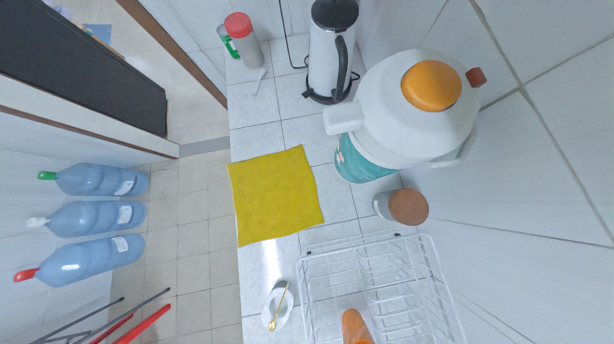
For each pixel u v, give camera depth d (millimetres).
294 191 449
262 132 498
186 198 1353
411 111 153
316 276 401
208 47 575
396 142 163
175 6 452
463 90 157
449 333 368
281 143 488
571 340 175
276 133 496
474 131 199
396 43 367
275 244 421
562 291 175
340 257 410
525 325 217
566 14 140
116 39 1792
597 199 142
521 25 168
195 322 1141
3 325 797
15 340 819
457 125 150
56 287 970
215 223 1300
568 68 144
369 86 171
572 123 148
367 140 189
